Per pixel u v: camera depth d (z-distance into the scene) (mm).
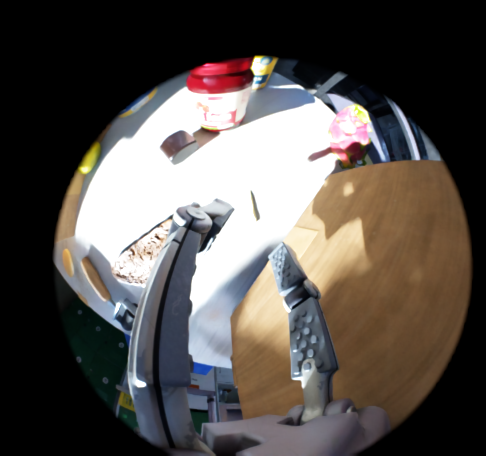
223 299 205
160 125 64
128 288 145
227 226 163
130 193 97
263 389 60
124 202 97
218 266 181
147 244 126
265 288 130
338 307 57
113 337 627
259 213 167
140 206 112
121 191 87
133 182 92
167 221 122
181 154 92
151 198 114
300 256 106
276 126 113
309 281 55
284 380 55
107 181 65
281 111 99
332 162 155
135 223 117
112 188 76
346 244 70
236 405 915
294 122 113
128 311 132
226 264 183
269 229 179
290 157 141
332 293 64
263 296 125
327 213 100
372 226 56
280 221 179
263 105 89
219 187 139
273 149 131
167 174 109
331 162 155
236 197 150
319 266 82
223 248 173
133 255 123
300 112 102
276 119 107
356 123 60
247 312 136
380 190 54
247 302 148
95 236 87
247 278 201
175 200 128
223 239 168
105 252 107
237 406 905
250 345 100
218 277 187
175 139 74
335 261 72
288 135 124
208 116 64
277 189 159
